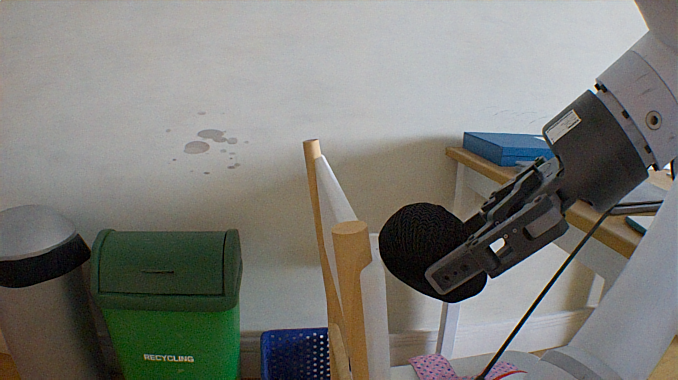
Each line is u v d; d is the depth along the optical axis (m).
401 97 1.170
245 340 1.290
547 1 1.139
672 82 0.203
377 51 1.130
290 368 1.297
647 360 0.272
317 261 1.265
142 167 1.137
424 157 1.221
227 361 1.027
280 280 1.268
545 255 1.358
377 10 1.102
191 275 0.971
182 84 1.094
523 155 0.950
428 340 1.364
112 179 1.135
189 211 1.184
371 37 1.119
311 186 0.597
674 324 0.279
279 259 1.250
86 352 0.998
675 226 0.314
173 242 1.007
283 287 1.275
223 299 0.961
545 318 1.409
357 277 0.260
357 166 1.206
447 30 1.135
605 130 0.235
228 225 1.207
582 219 0.613
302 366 1.302
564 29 1.167
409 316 1.351
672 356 1.233
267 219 1.215
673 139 0.214
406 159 1.216
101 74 1.058
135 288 0.950
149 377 1.015
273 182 1.190
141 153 1.127
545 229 0.235
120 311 0.947
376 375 0.277
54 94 1.051
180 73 1.086
